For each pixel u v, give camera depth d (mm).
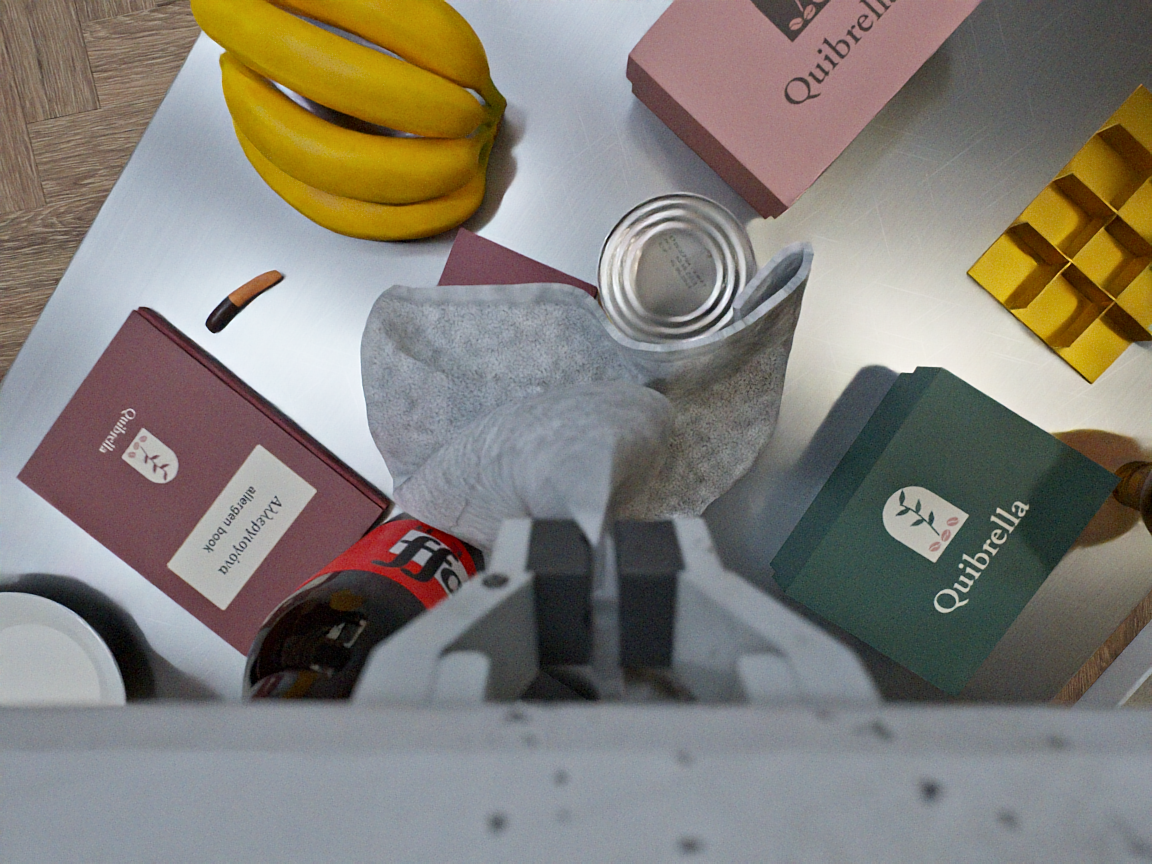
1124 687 1260
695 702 109
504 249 341
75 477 408
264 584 410
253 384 406
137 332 394
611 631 94
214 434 400
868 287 380
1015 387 383
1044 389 383
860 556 352
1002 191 370
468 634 73
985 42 361
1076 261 371
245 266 397
